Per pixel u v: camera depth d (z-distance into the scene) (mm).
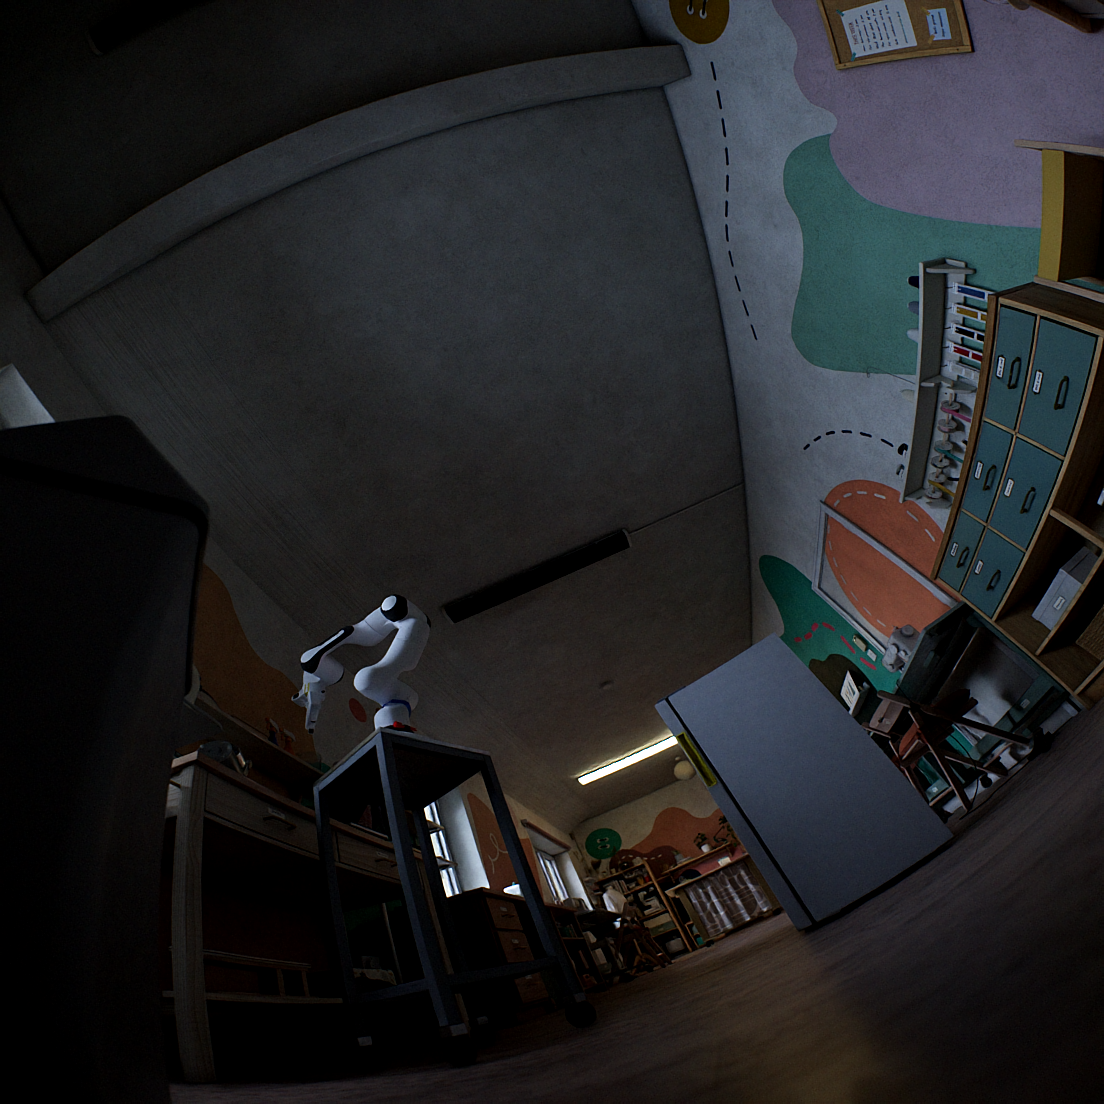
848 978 292
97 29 855
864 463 2486
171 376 2145
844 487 2770
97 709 246
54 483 380
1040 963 105
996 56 602
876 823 966
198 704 1613
